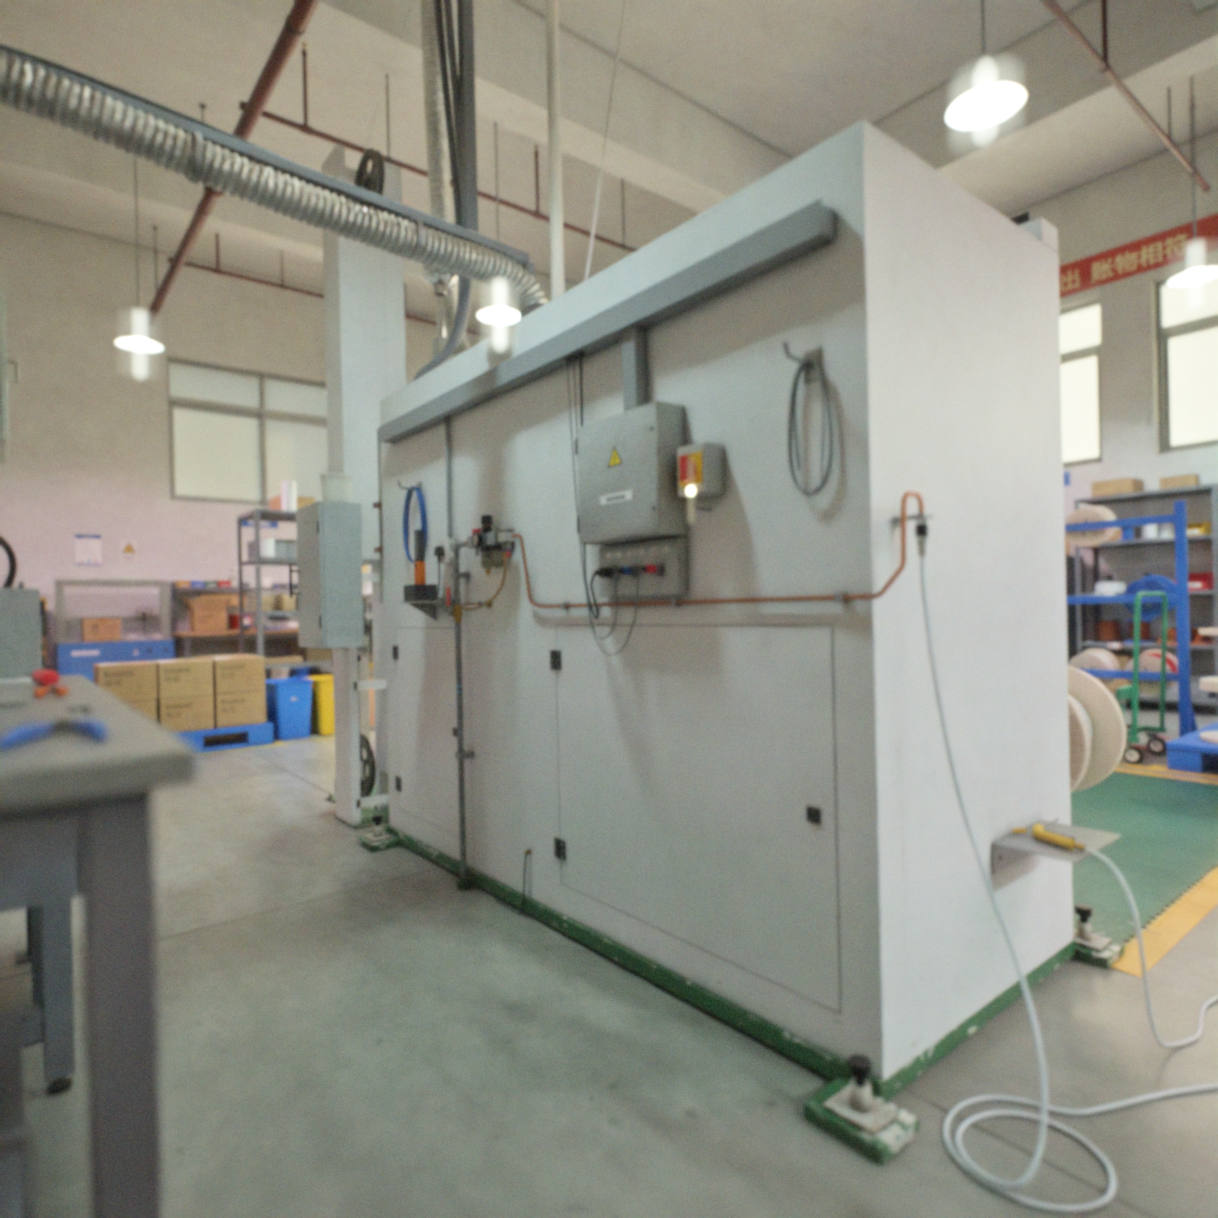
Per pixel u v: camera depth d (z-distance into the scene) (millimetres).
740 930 1651
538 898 2277
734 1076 1500
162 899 2518
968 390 1627
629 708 1929
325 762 4809
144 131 1694
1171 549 6402
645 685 1880
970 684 1616
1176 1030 1624
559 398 2143
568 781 2145
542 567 2227
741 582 1631
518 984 1890
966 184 6833
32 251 7057
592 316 1930
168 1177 1263
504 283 2308
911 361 1481
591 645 2049
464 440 2582
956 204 1604
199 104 5536
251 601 8213
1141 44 4549
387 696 3138
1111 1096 1414
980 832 1636
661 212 7197
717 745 1694
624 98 5209
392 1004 1806
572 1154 1295
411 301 9116
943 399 1558
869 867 1403
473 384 2416
